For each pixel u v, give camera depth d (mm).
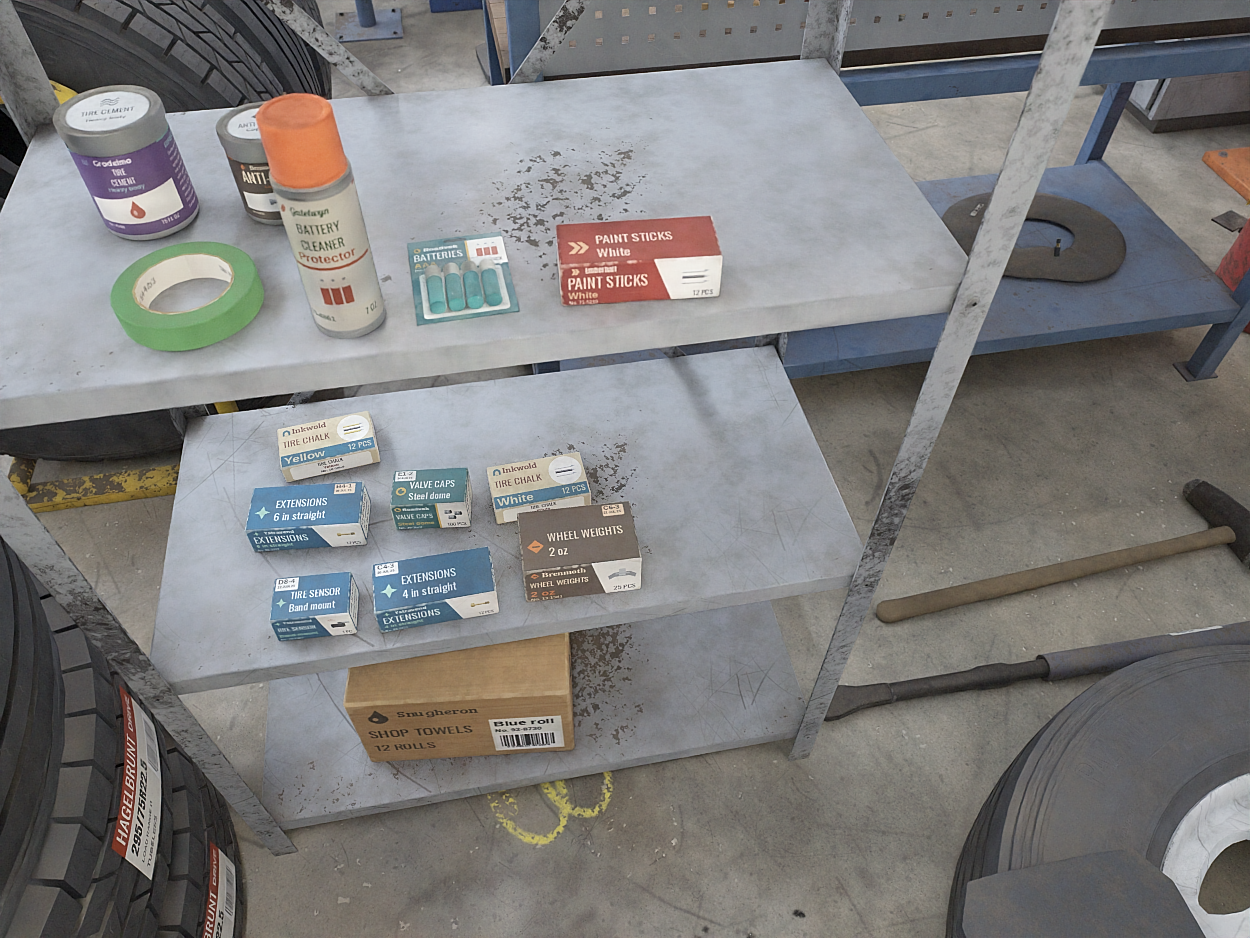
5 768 823
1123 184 2338
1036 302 1998
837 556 1147
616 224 776
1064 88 656
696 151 930
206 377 716
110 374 713
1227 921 1123
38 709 899
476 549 1096
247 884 1415
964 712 1608
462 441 1270
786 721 1477
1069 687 1640
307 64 1844
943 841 1463
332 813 1378
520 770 1422
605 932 1373
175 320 720
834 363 1881
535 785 1518
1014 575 1754
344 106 985
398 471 1168
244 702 1612
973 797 1510
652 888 1414
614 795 1508
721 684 1519
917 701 1621
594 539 1082
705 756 1553
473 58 3188
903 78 1423
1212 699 1307
